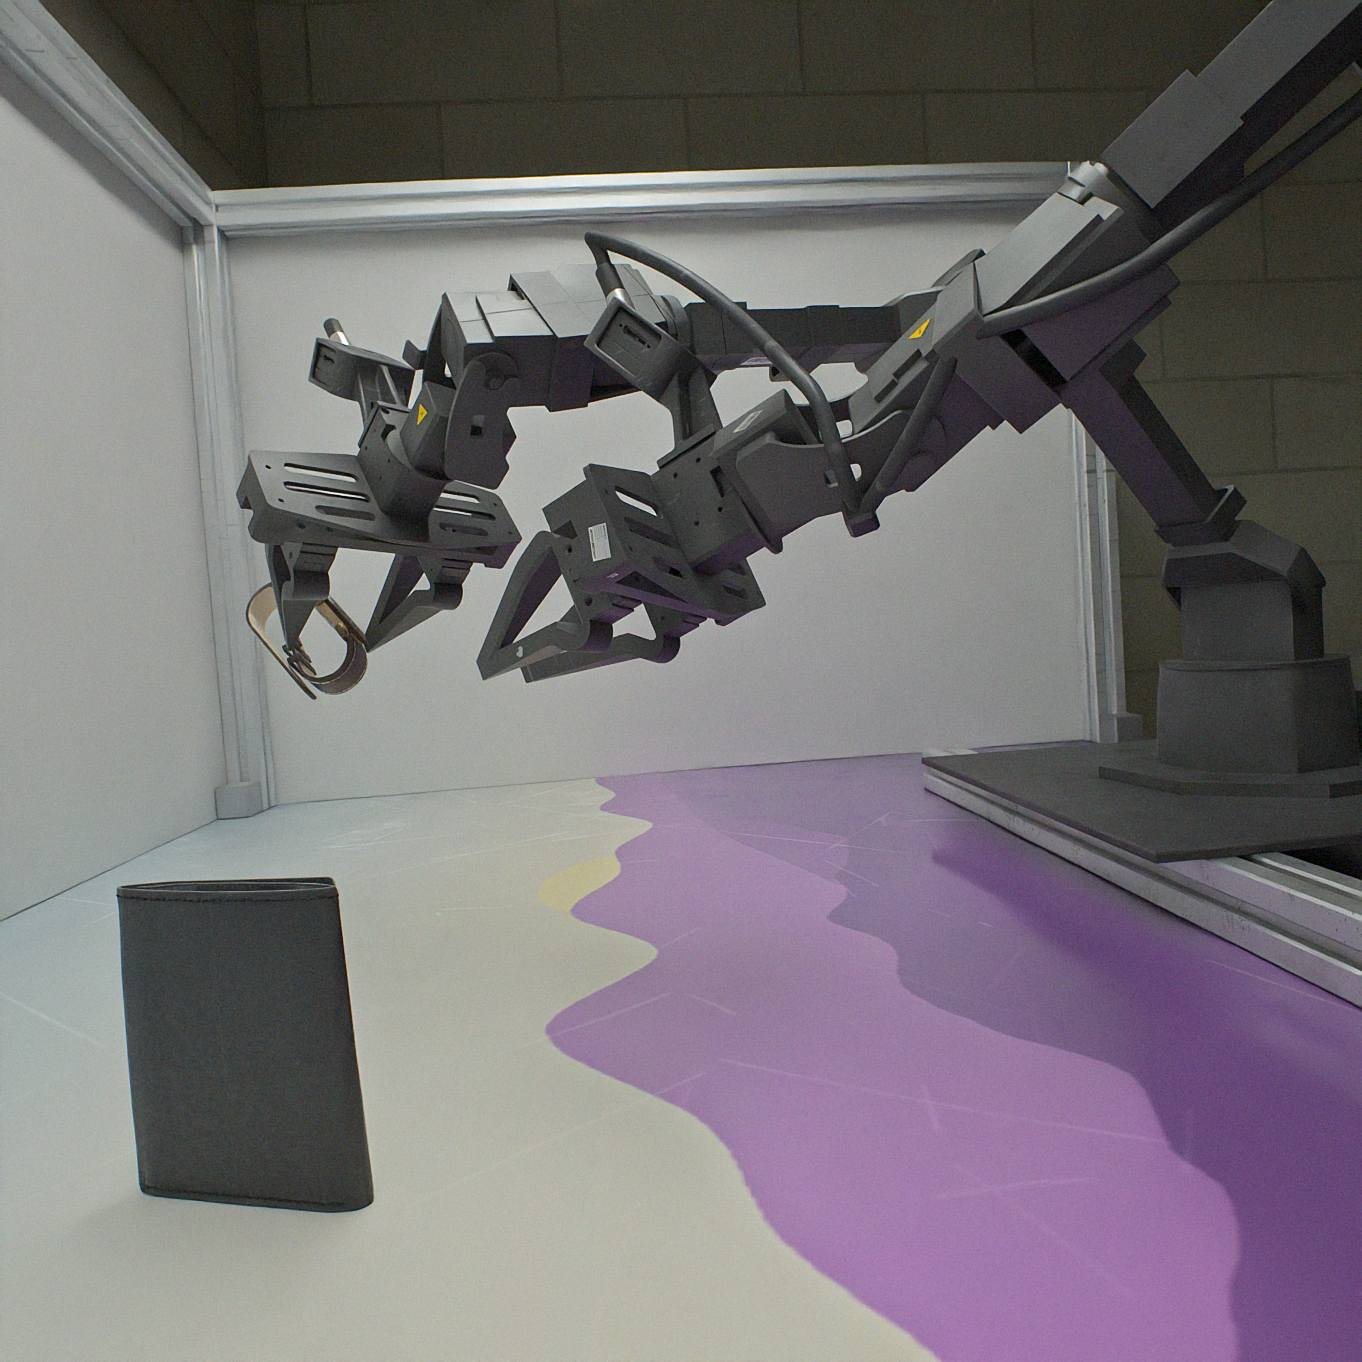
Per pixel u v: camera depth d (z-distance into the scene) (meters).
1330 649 2.161
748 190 1.151
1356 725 0.647
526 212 1.126
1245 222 2.105
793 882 0.658
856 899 0.610
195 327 1.099
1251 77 0.298
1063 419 1.224
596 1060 0.407
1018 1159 0.312
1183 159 0.307
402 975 0.529
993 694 1.231
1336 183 2.120
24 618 0.754
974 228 1.205
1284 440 2.132
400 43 1.939
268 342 1.144
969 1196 0.294
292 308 1.145
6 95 0.789
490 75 1.957
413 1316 0.257
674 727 1.200
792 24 2.005
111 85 0.875
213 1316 0.263
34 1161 0.353
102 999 0.520
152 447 0.993
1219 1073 0.358
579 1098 0.375
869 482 0.368
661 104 1.988
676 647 0.463
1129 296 0.310
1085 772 0.746
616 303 0.414
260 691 1.145
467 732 1.181
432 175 1.955
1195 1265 0.256
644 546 0.368
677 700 1.199
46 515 0.794
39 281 0.805
